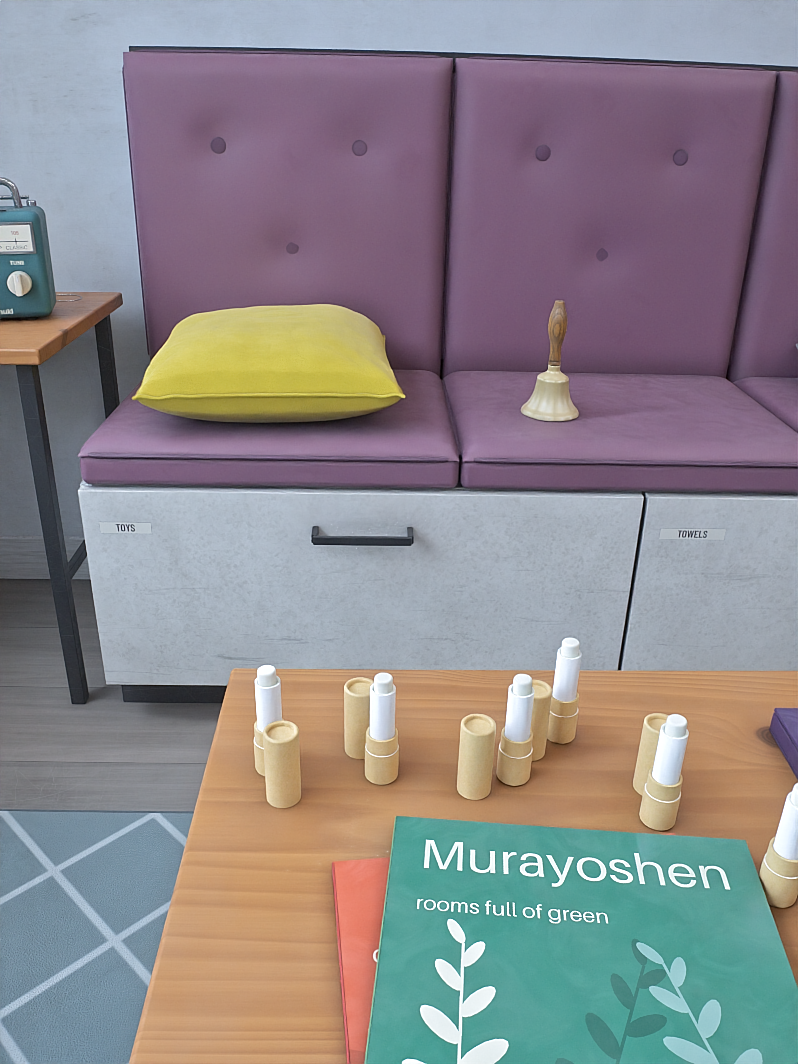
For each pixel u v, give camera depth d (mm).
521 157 1338
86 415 1584
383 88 1290
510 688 549
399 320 1437
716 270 1413
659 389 1390
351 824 534
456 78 1305
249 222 1364
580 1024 399
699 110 1310
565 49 1350
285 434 1155
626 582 1217
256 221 1364
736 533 1189
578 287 1419
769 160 1360
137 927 975
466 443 1164
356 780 570
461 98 1307
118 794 1176
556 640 1255
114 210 1436
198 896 481
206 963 443
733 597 1232
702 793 565
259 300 1416
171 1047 401
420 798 556
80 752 1251
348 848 517
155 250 1381
